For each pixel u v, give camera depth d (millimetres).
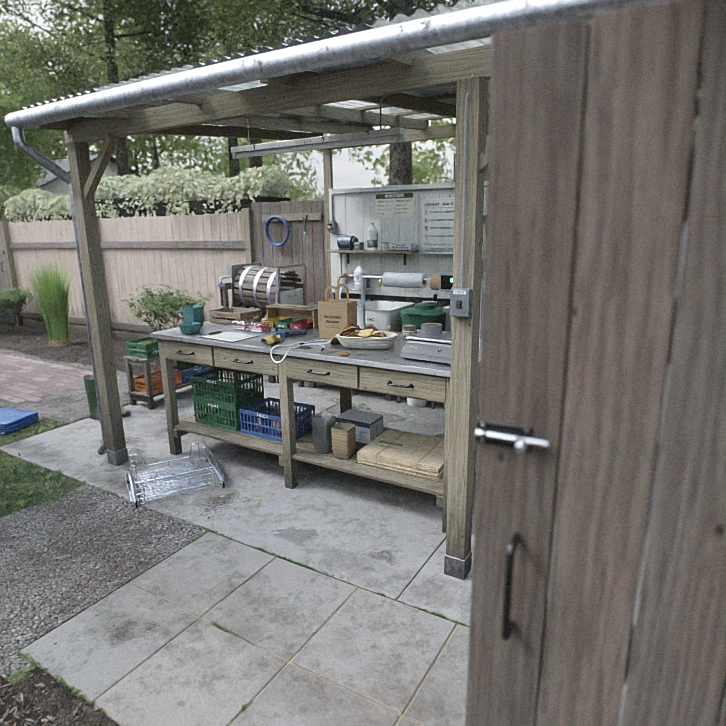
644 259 668
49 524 2953
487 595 883
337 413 4660
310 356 2983
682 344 669
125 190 8024
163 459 3780
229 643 2087
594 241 692
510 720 916
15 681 1907
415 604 2291
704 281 643
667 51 609
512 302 759
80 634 2136
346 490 3299
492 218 747
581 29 646
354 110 3832
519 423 793
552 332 742
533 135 698
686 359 670
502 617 826
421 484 2884
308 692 1858
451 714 1763
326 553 2663
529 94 690
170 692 1862
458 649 2040
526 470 804
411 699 1830
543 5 1551
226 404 3663
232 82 2208
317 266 5845
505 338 776
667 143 630
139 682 1904
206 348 3433
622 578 769
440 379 2637
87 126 3160
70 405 4981
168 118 2816
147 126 2907
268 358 3181
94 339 3503
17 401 5118
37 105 3017
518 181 720
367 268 5437
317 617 2225
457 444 2313
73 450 3953
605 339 711
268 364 3191
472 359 2208
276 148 3280
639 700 796
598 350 718
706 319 650
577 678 838
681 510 711
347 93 2268
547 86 678
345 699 1828
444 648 2052
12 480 3483
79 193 3261
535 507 810
